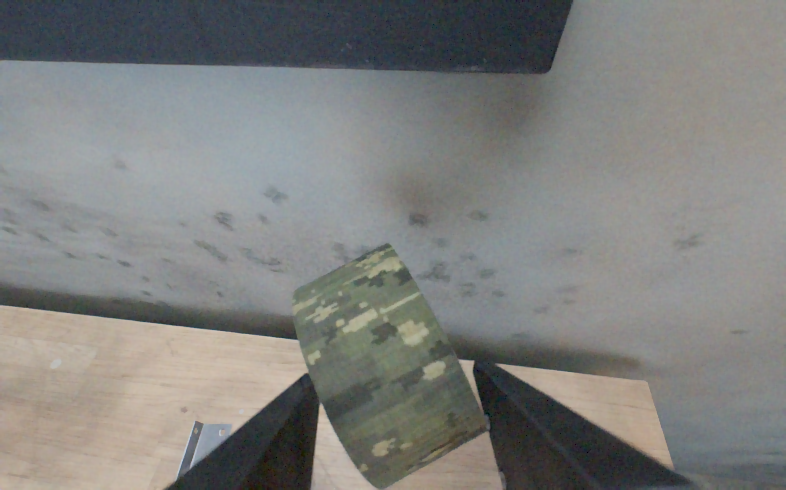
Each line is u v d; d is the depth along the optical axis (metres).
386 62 0.204
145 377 0.493
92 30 0.213
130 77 0.251
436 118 0.244
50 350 0.524
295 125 0.264
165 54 0.219
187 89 0.252
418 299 0.146
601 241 0.320
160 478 0.416
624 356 0.506
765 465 0.911
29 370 0.505
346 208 0.331
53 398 0.479
